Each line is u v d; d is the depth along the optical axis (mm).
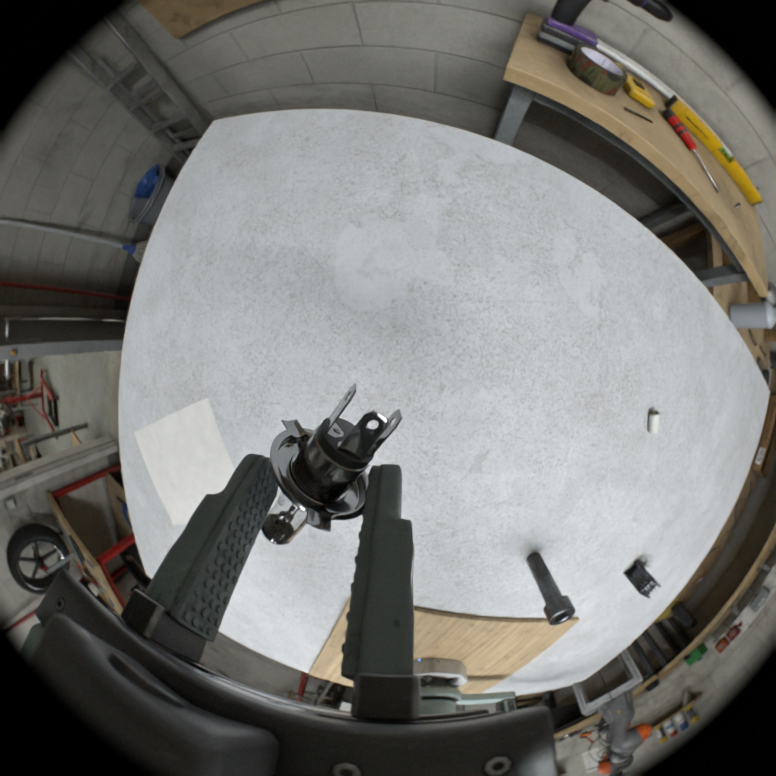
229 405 354
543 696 1075
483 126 687
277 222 319
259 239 324
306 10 205
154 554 437
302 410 345
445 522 347
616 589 345
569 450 323
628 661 484
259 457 95
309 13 221
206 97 577
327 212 313
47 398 1526
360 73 532
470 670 382
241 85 552
